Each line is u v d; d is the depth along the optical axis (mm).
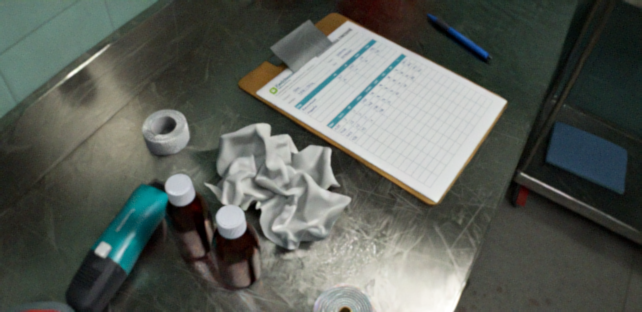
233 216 412
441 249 522
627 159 1615
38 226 506
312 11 784
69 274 474
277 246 514
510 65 730
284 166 543
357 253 514
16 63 467
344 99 652
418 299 484
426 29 773
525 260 1523
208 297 472
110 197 538
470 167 597
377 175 581
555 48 769
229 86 662
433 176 579
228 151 555
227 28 745
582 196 1500
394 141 611
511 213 1638
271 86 661
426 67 705
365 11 793
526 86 701
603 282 1479
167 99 641
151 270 485
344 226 534
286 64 679
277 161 545
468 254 519
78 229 508
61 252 489
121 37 567
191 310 462
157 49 637
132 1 581
